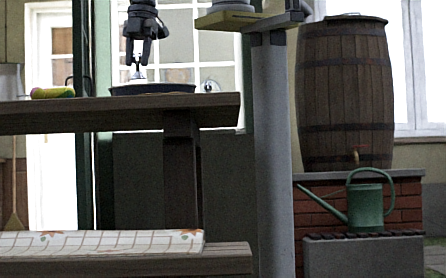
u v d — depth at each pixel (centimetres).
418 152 807.7
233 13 260.1
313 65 527.8
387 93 529.5
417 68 831.8
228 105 204.0
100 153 514.8
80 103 203.9
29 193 812.4
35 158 834.0
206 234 511.6
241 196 512.5
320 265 478.1
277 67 272.0
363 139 520.5
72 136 846.1
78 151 418.3
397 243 478.6
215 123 261.6
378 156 524.8
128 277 142.8
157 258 142.9
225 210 512.1
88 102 203.9
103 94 516.1
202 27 268.3
